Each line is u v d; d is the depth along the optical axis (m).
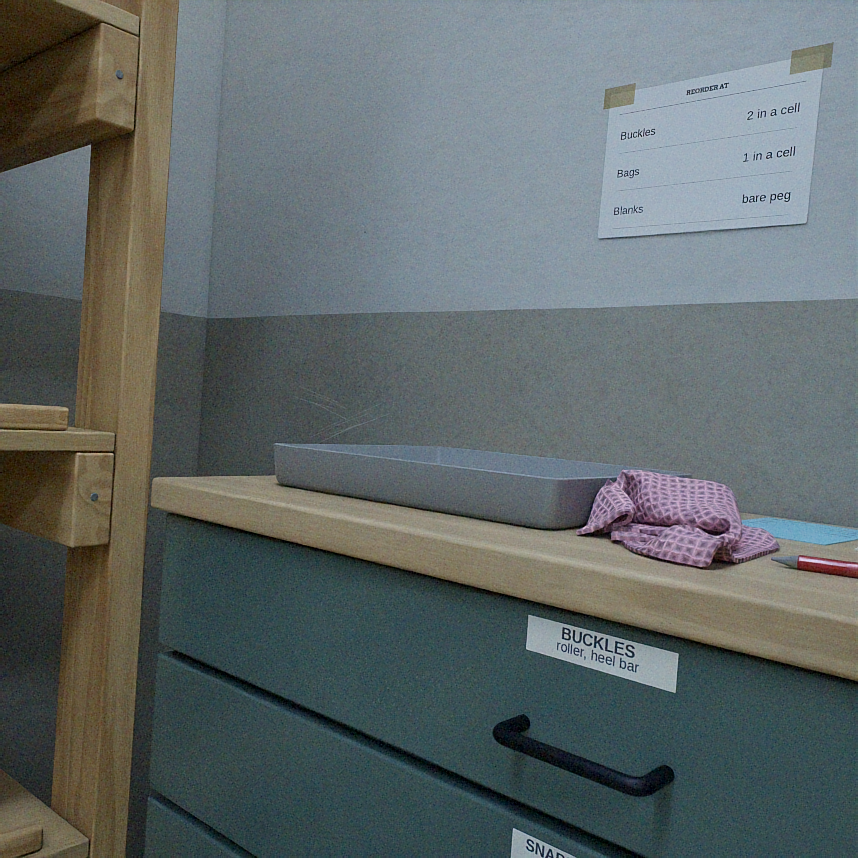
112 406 0.814
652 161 0.976
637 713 0.485
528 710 0.534
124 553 0.820
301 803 0.675
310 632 0.673
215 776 0.752
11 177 1.292
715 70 0.932
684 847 0.465
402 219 1.240
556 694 0.521
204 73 1.525
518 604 0.542
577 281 1.040
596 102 1.030
